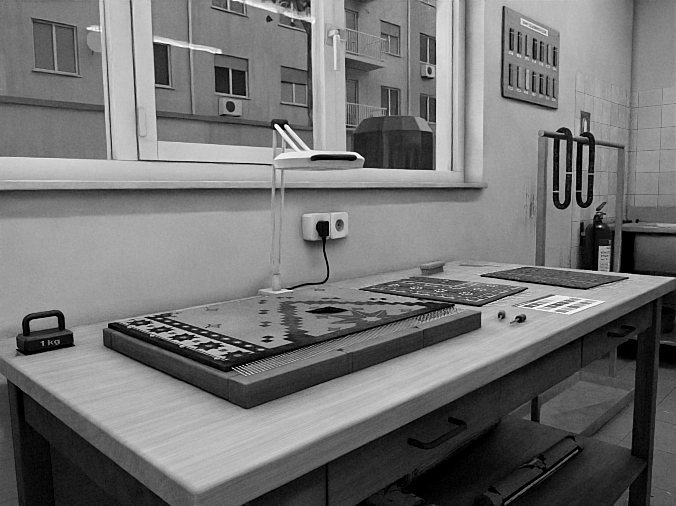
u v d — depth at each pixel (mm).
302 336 936
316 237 1717
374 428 720
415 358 949
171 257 1415
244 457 599
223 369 780
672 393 2926
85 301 1267
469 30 2456
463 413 954
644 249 3351
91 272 1273
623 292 1526
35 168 1259
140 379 858
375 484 794
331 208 1814
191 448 621
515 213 2724
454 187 2271
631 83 3820
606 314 1321
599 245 3211
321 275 1802
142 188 1317
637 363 1798
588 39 3233
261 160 1708
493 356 953
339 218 1784
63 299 1232
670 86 3655
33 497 1096
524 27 2637
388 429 741
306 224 1714
